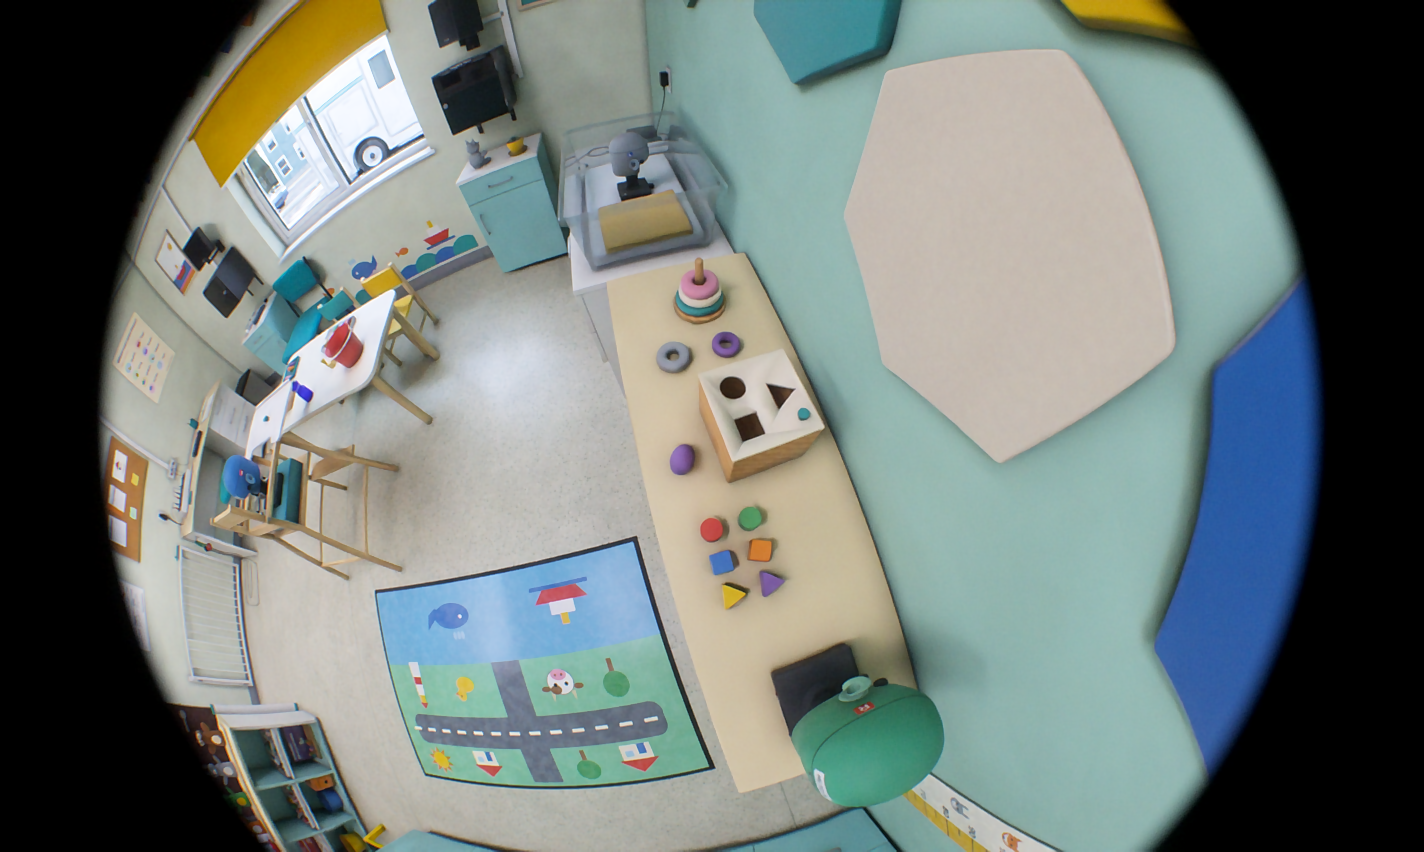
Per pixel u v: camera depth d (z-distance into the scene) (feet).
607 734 3.187
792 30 0.932
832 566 1.805
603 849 2.293
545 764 2.889
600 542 4.244
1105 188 0.289
